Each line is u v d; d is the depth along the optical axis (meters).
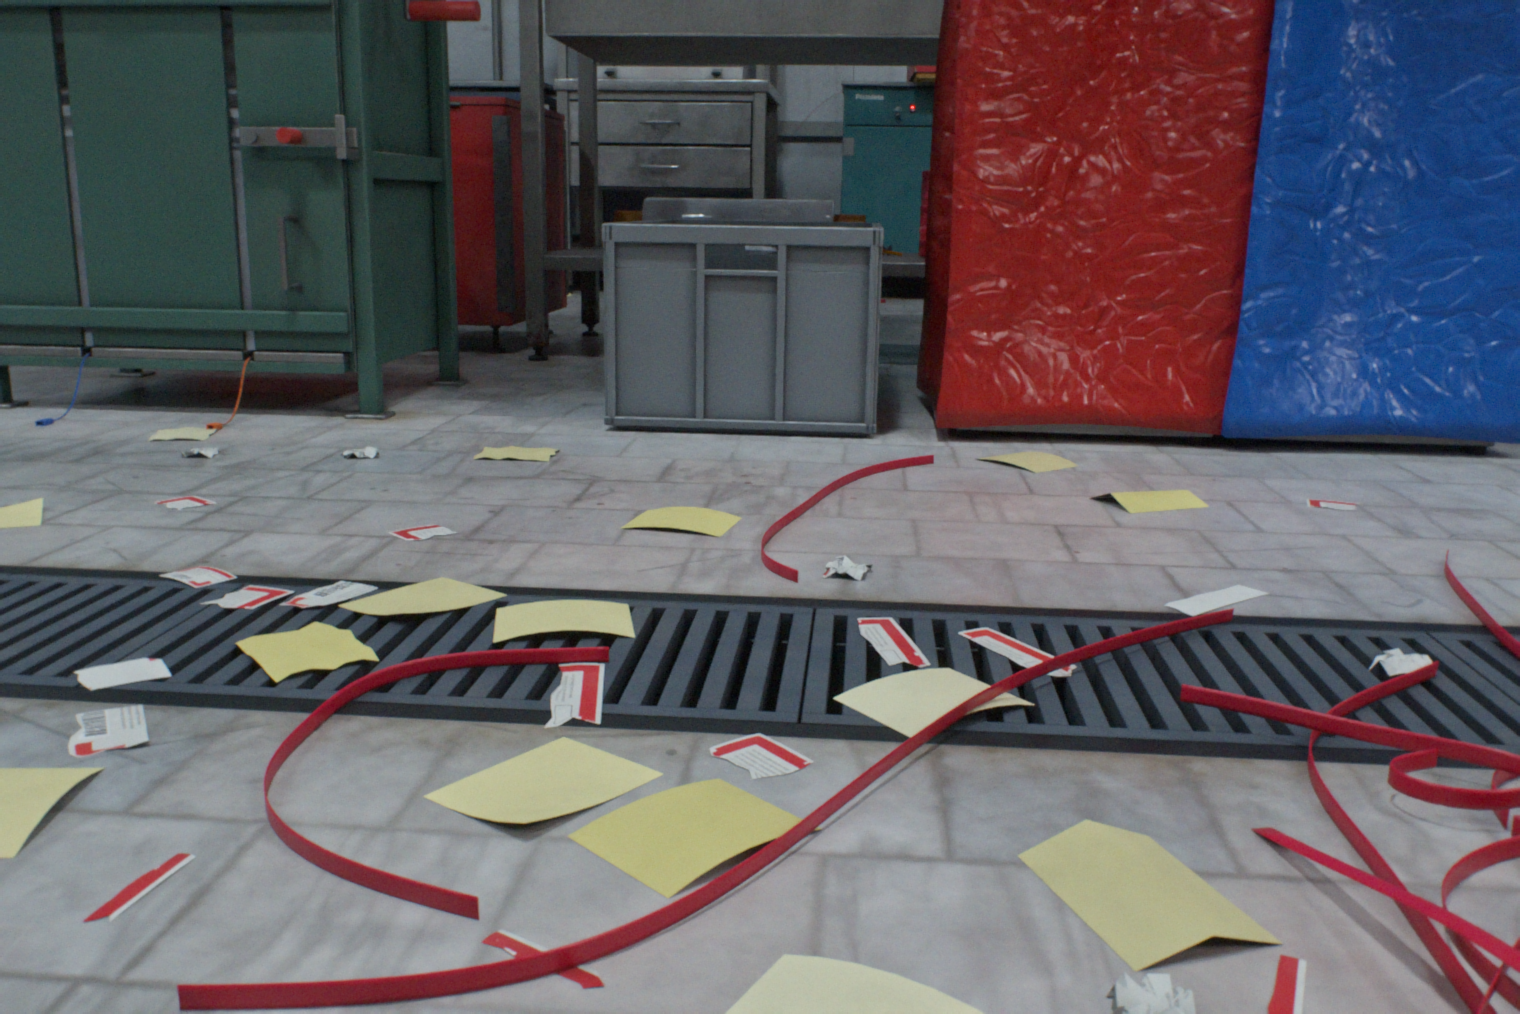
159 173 1.911
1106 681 0.929
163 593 1.099
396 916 0.609
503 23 5.259
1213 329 1.818
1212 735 0.836
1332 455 1.811
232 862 0.656
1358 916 0.622
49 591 1.113
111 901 0.616
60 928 0.593
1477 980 0.571
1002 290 1.835
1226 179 1.777
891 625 1.044
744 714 0.859
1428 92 1.774
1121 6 1.792
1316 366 1.817
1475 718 0.872
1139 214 1.841
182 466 1.612
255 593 1.097
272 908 0.614
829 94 5.217
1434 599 1.139
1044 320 1.859
